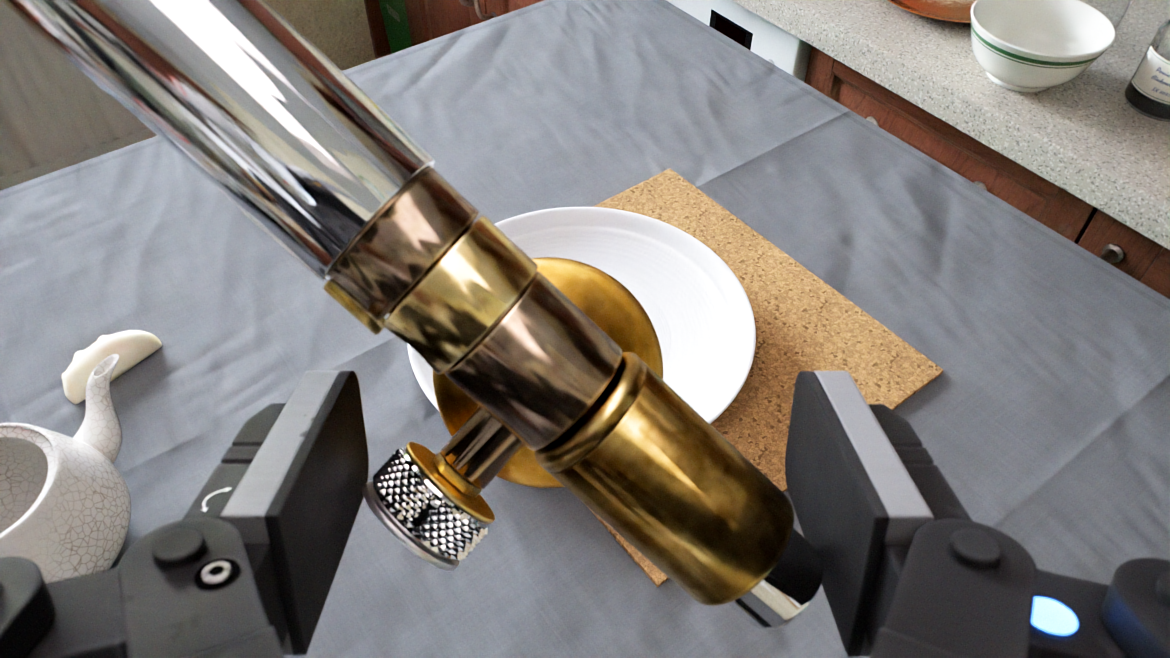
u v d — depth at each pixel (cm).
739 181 79.4
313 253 9.8
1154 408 61.4
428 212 9.8
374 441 59.8
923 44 95.8
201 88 9.1
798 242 73.6
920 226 75.0
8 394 62.8
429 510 12.4
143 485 57.5
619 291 14.0
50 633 8.5
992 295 69.2
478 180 79.6
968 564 8.6
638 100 88.5
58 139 200.9
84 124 202.3
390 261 9.7
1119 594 8.3
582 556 53.8
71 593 9.0
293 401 11.8
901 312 68.0
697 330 64.6
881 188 78.6
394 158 9.7
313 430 11.1
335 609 51.5
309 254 9.8
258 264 72.1
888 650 7.1
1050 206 90.5
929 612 8.1
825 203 77.1
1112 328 66.7
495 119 86.3
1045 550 54.0
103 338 63.6
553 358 10.1
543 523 55.4
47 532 47.1
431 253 9.7
